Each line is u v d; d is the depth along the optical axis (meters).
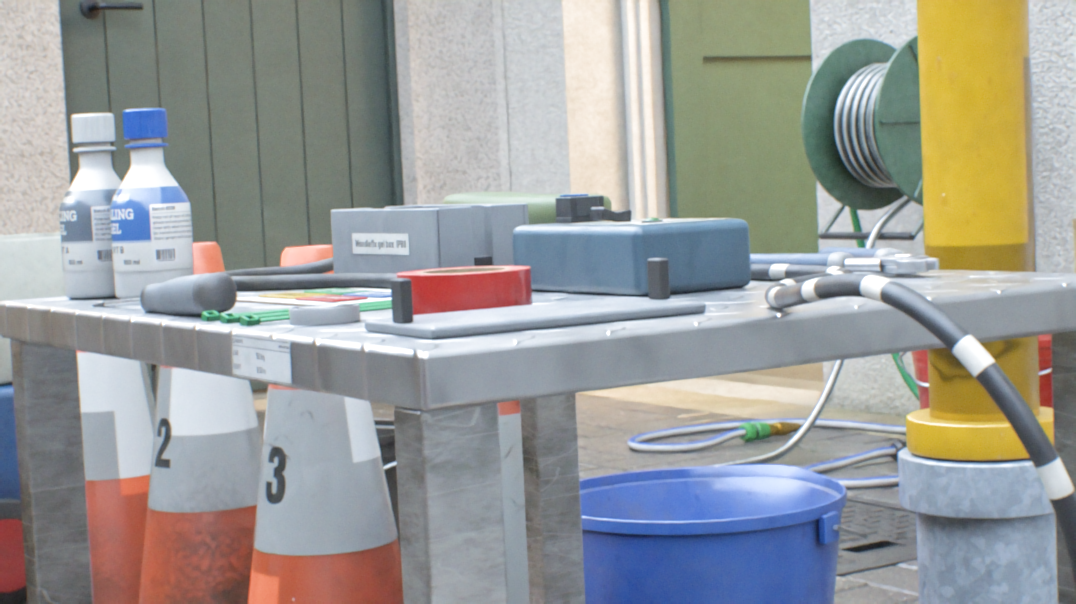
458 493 0.683
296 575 1.708
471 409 0.684
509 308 0.782
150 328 0.889
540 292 0.950
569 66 4.993
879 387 4.045
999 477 1.193
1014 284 0.851
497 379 0.679
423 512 0.677
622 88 5.088
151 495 1.993
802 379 4.723
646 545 1.587
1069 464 0.873
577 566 1.293
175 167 4.830
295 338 0.753
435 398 0.666
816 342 0.760
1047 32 3.567
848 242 4.090
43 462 1.088
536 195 1.210
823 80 3.642
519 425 1.480
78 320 0.977
